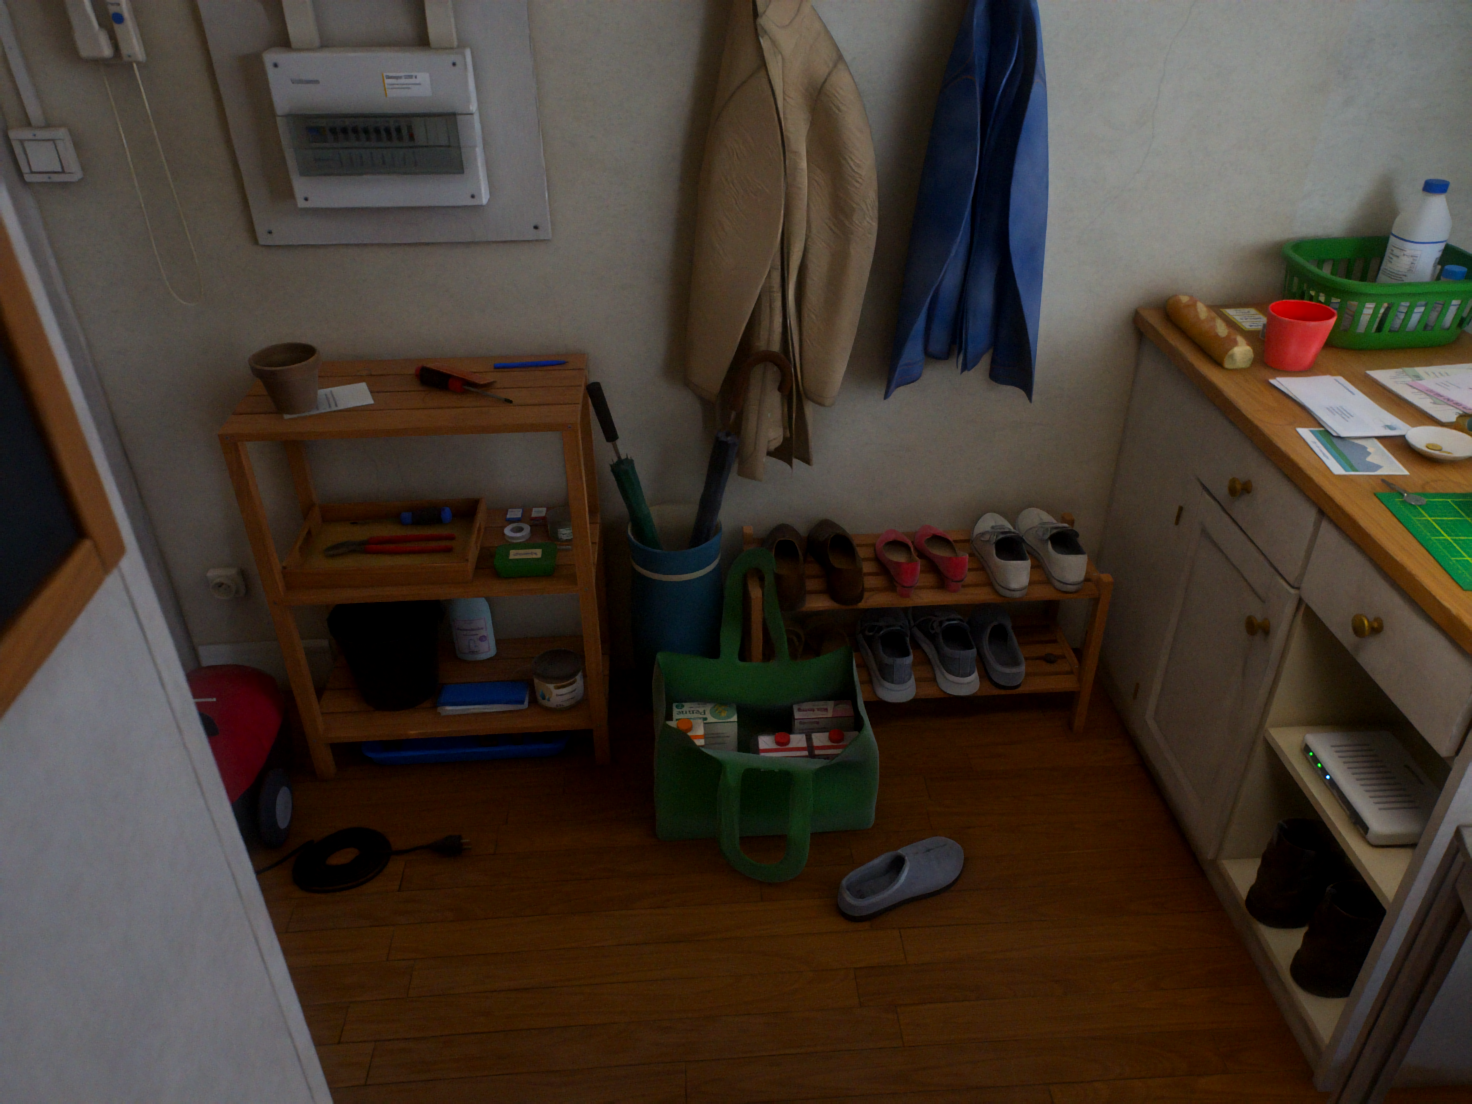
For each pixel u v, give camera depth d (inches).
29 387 15.03
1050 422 91.86
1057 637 98.06
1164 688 85.37
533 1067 69.75
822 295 80.46
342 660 96.57
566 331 84.72
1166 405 84.33
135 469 88.53
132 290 80.92
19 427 14.95
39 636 14.87
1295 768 69.10
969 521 96.58
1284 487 67.27
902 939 77.55
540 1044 71.05
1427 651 55.23
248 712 84.55
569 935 77.97
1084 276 85.23
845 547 92.28
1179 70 77.68
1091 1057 70.15
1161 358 84.87
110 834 17.83
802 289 80.70
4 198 15.87
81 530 16.23
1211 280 86.15
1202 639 78.80
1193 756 81.04
